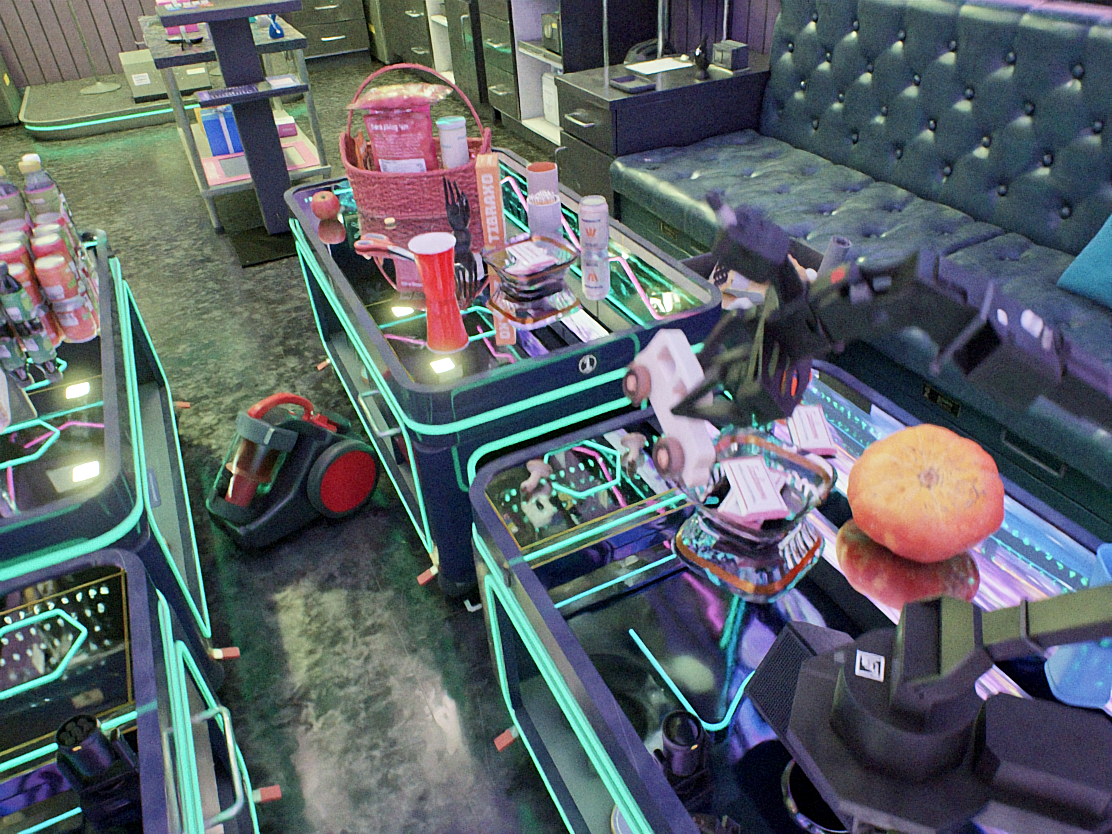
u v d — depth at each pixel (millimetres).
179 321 2945
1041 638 677
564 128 3173
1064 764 737
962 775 780
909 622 769
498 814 1395
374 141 1992
